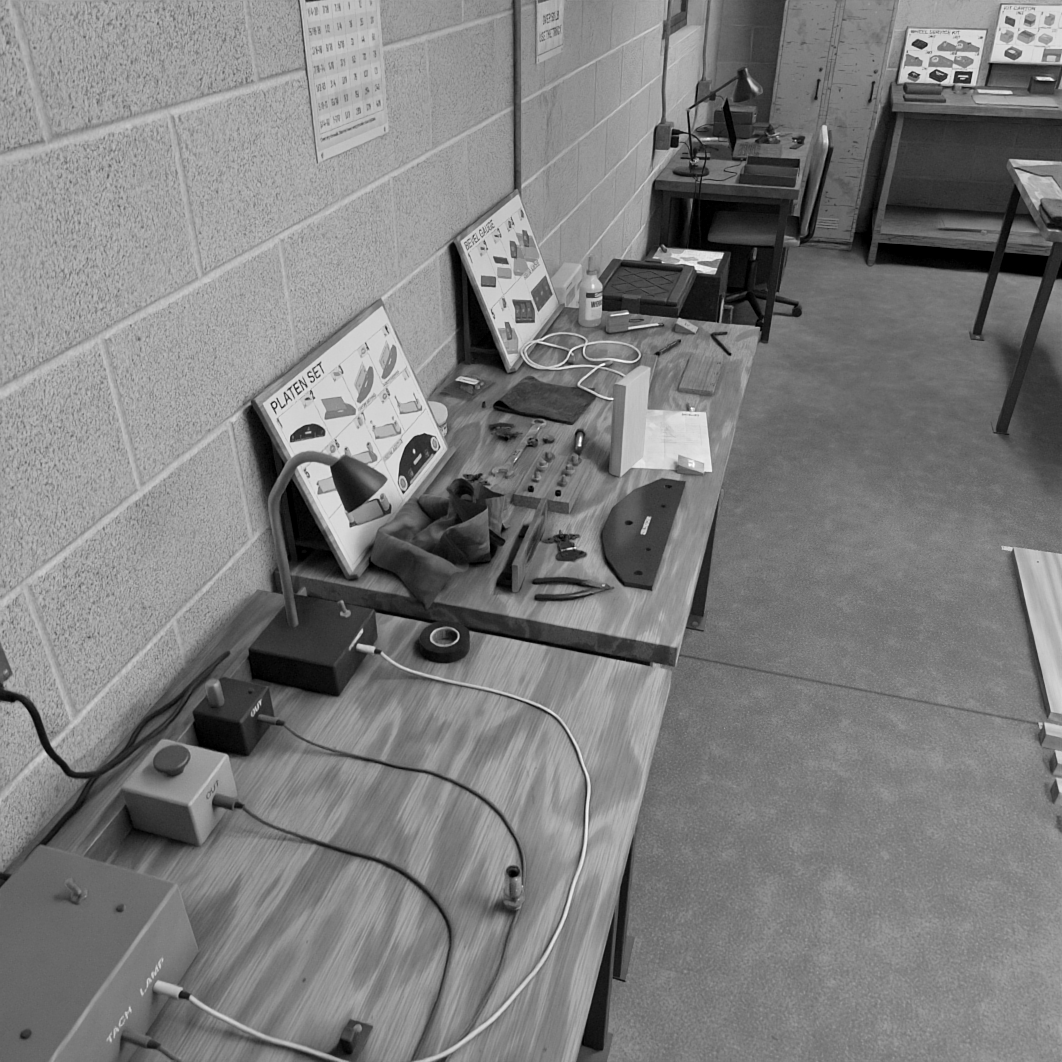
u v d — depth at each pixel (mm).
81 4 966
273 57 1304
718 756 2384
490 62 2111
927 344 4632
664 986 1876
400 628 1391
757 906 2026
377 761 1171
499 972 938
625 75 3460
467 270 2046
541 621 1405
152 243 1126
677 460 1813
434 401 2031
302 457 1142
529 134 2469
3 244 920
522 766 1167
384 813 1107
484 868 1044
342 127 1511
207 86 1178
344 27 1468
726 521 3297
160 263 1146
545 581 1478
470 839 1076
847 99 5448
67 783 1135
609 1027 1808
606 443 1872
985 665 2671
